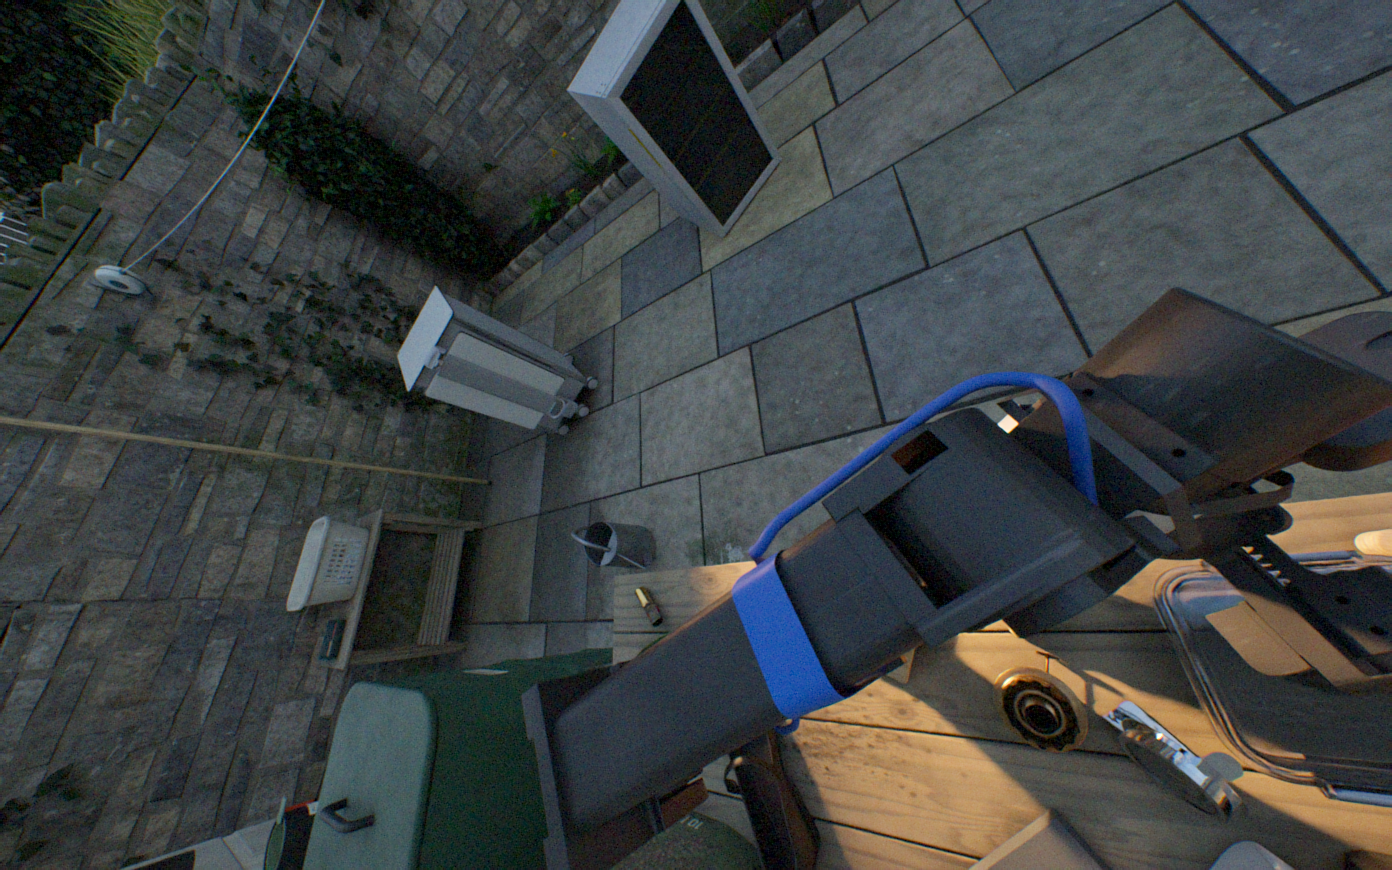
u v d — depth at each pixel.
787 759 0.540
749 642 0.166
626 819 0.209
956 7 1.725
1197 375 0.131
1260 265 0.994
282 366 2.516
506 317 3.600
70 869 1.588
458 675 0.837
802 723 0.542
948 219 1.486
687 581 0.711
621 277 2.686
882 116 1.791
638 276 2.563
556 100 2.809
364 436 2.769
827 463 1.497
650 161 1.859
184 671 1.927
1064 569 0.116
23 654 1.632
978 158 1.484
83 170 2.099
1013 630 0.137
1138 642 0.390
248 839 0.964
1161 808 0.356
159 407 2.085
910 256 1.532
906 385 1.410
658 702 0.182
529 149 3.098
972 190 1.464
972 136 1.521
